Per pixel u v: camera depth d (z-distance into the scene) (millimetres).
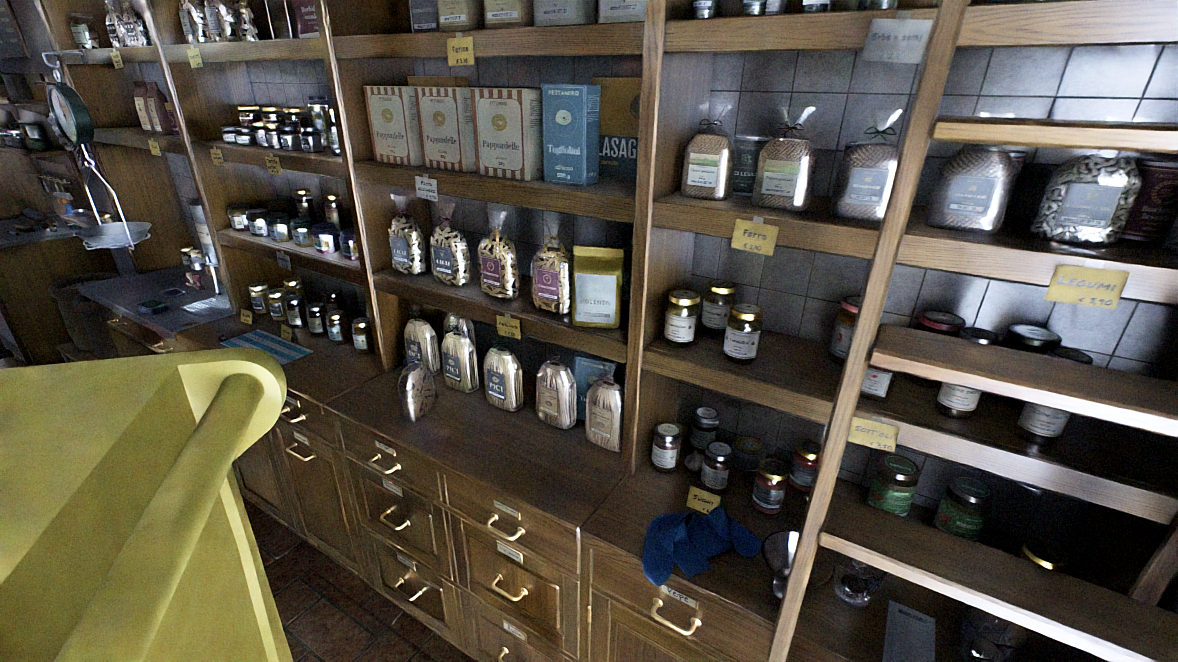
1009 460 848
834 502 715
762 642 1003
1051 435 840
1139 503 777
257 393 970
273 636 1226
